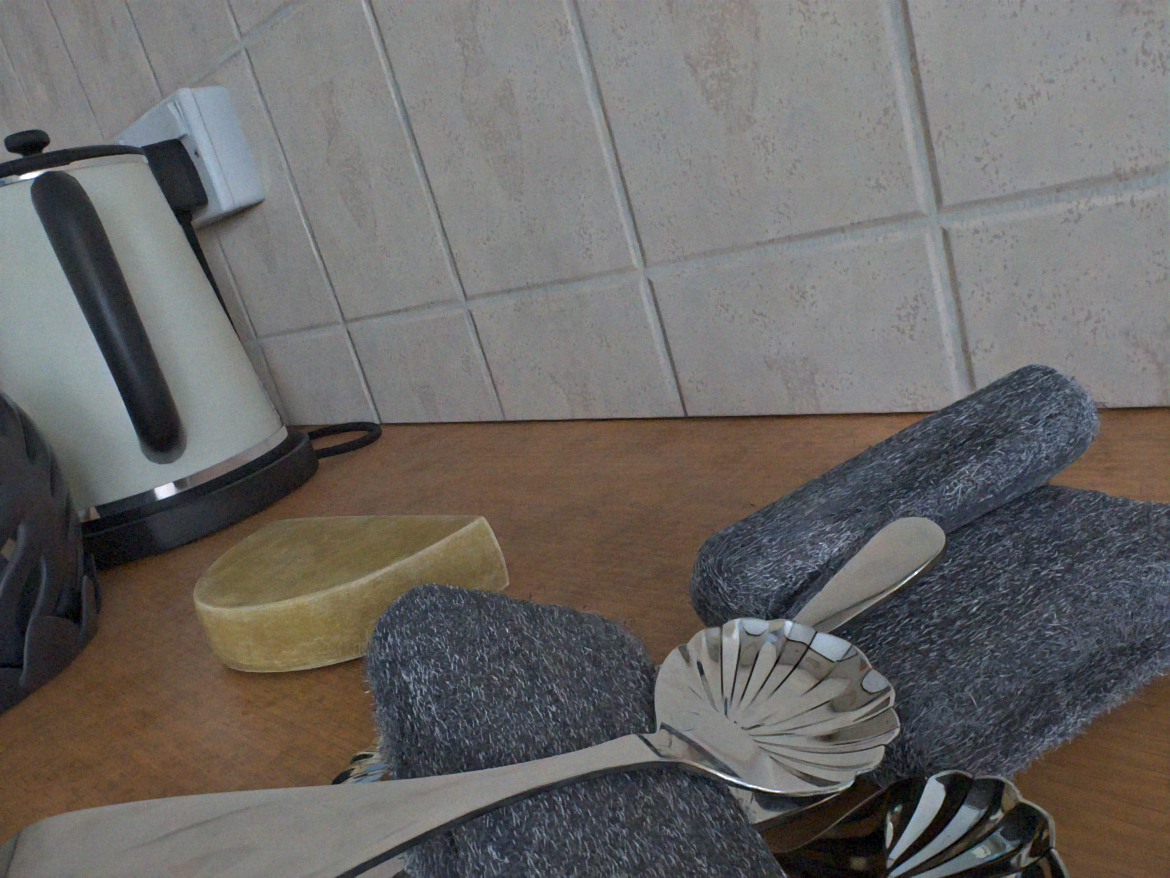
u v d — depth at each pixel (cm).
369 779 20.1
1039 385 21.9
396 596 30.7
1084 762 17.8
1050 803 17.1
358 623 30.6
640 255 45.7
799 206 38.6
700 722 16.4
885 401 39.4
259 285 74.8
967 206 33.9
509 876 11.7
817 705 17.2
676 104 40.9
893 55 33.7
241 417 56.0
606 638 18.7
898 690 17.0
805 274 39.7
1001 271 34.0
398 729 15.6
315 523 38.2
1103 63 29.4
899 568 19.1
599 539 35.6
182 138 66.5
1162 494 26.6
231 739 28.7
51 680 38.2
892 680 17.2
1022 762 16.9
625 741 14.6
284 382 78.4
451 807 11.9
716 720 16.6
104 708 33.8
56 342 50.8
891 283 37.1
